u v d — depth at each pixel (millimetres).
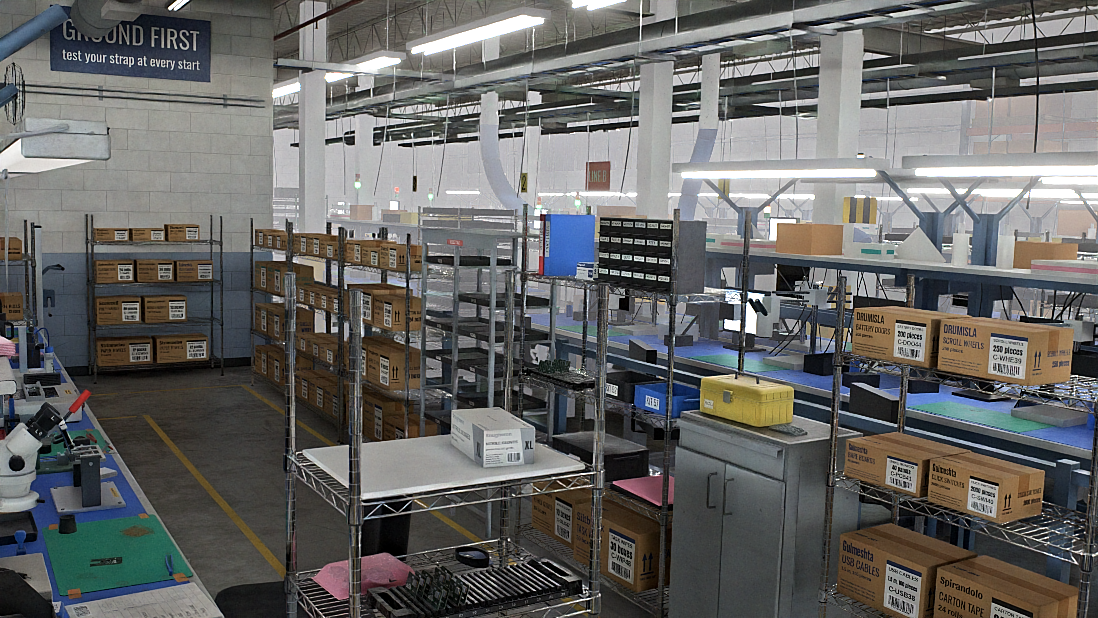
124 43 9627
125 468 3220
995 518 2768
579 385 4609
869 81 10036
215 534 5302
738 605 3666
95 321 9542
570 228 4834
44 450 3343
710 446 3800
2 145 2408
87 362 9770
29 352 4962
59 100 9393
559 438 4774
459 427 2387
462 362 5677
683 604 3945
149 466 6585
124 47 9631
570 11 14301
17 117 9221
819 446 3529
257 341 10636
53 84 9351
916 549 3132
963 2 5456
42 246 9451
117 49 9600
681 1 10293
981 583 2821
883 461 3107
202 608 2135
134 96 9739
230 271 10410
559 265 4824
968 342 2831
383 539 2792
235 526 5443
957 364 2864
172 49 9865
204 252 10251
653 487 4331
